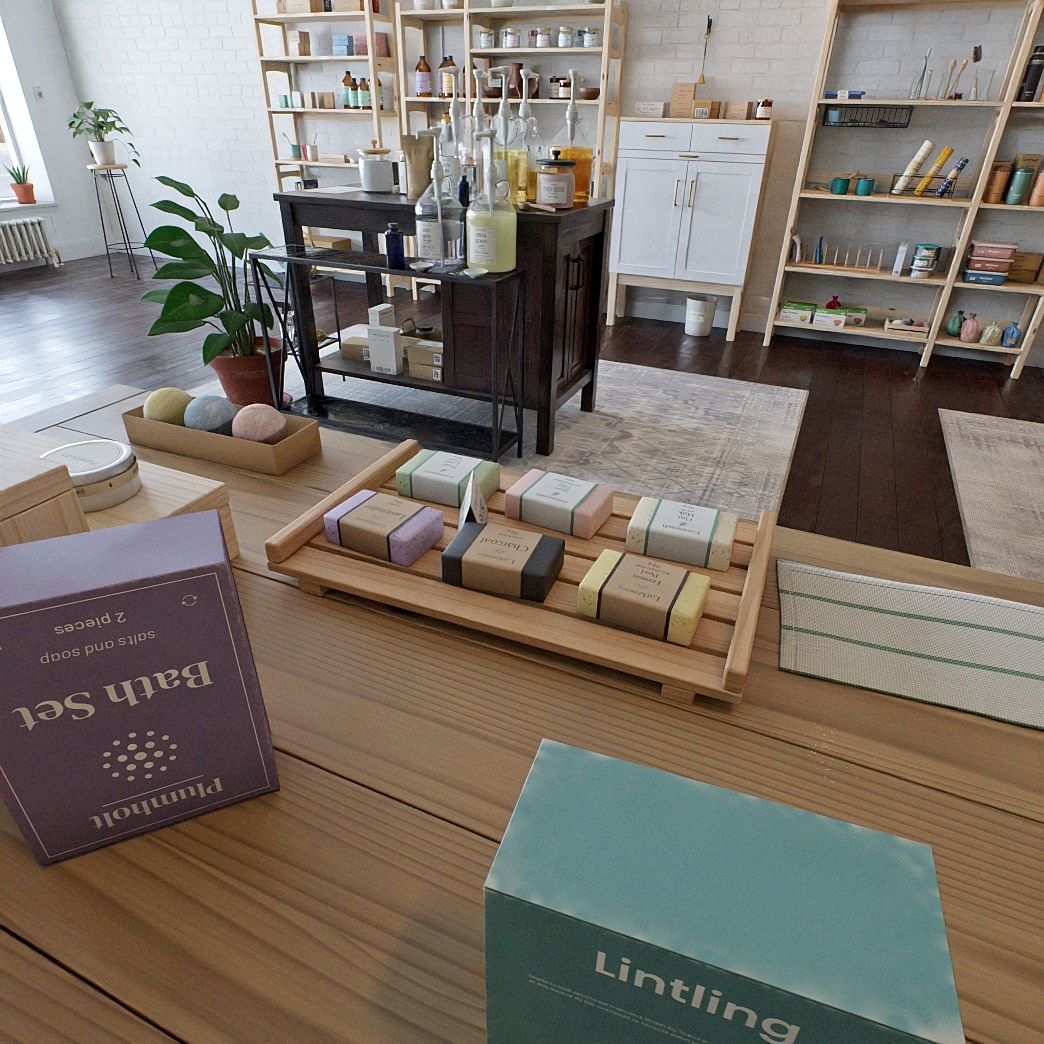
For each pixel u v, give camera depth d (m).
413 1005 0.307
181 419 0.786
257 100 5.085
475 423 3.022
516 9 3.853
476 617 0.509
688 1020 0.189
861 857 0.198
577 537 0.607
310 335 2.955
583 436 2.925
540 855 0.198
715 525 0.576
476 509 0.588
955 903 0.352
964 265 3.819
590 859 0.197
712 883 0.191
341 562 0.567
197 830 0.379
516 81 4.187
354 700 0.464
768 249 4.174
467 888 0.353
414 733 0.441
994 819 0.395
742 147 3.711
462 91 4.470
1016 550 2.212
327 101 4.609
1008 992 0.316
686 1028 0.191
